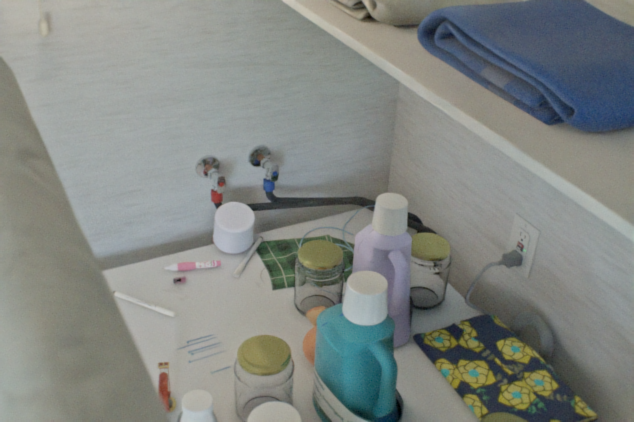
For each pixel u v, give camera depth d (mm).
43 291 226
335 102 1676
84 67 1371
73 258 253
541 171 776
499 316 1578
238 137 1602
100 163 1482
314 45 1576
